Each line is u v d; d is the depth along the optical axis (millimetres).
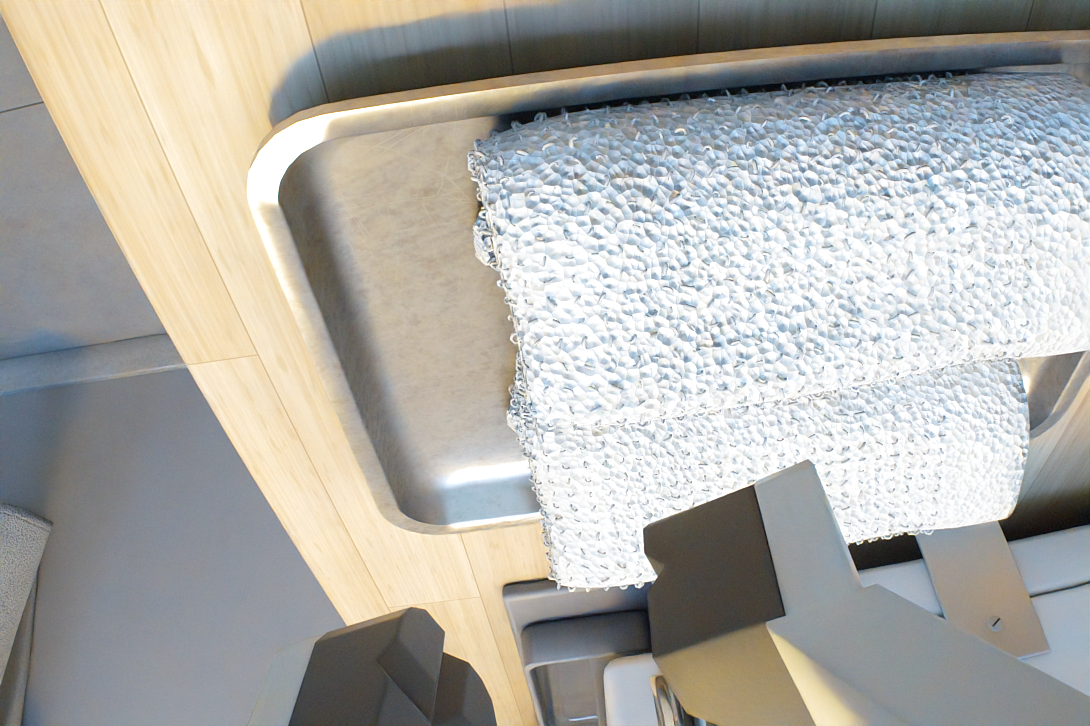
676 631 60
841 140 174
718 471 236
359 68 192
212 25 179
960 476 235
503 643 438
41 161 1186
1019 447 231
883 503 242
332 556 354
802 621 55
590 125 178
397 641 74
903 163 172
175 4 174
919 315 183
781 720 62
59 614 1160
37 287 1366
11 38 1035
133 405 1396
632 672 352
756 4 190
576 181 173
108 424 1375
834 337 185
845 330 184
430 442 295
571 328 181
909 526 247
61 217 1267
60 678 1097
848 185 173
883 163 172
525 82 178
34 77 182
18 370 1457
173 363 1434
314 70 191
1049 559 362
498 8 185
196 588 1176
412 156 208
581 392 184
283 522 332
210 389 269
